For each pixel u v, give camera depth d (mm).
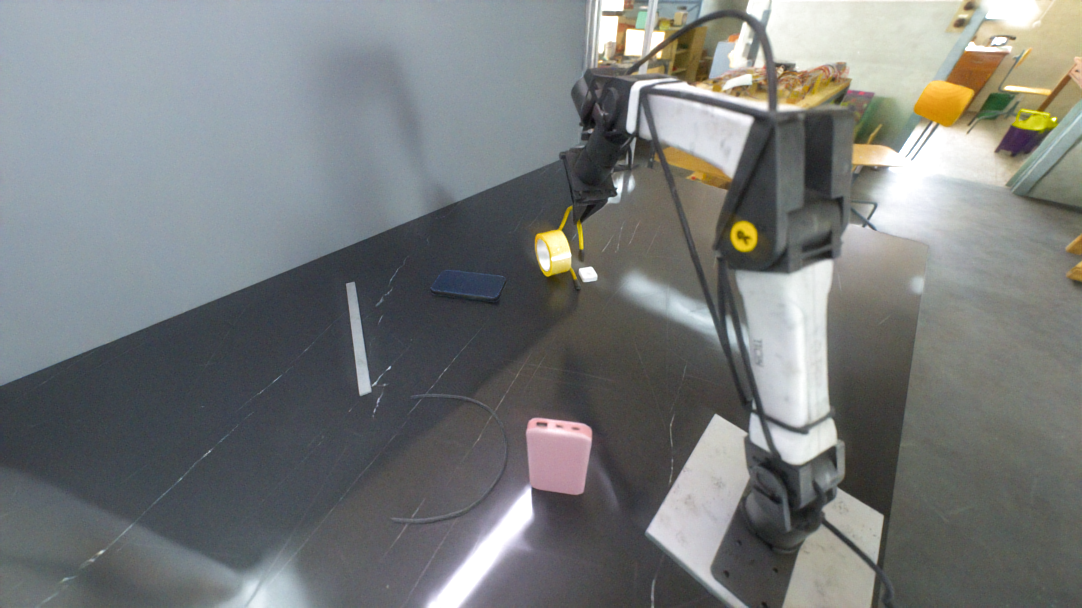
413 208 1064
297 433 556
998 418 1457
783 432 354
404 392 613
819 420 346
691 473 495
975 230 2604
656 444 543
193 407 590
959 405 1502
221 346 692
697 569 413
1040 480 1275
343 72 791
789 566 408
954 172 3441
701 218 1091
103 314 677
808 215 298
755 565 408
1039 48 4617
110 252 649
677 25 5953
